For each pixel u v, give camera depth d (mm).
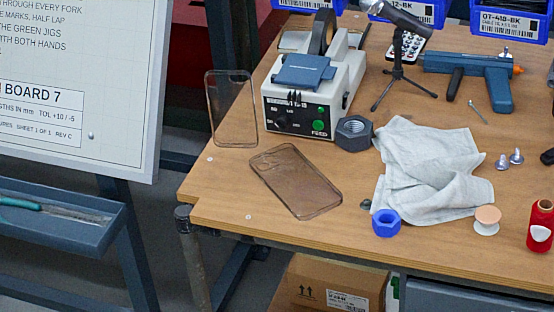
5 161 2857
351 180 1388
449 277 1259
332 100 1403
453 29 1693
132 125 1506
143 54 1479
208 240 2517
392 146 1416
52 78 1545
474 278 1233
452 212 1315
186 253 1430
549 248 1233
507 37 1487
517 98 1515
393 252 1265
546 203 1207
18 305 2372
